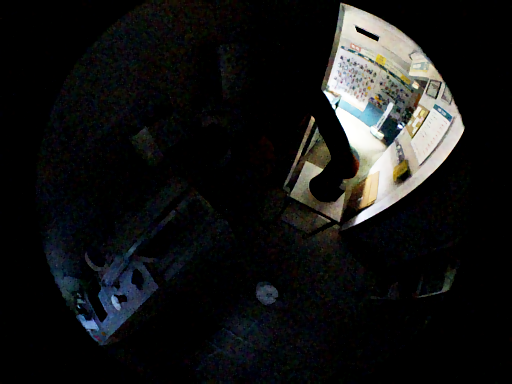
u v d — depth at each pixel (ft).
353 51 5.808
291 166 4.602
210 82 2.114
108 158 1.355
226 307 3.537
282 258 4.559
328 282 4.002
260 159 2.346
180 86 1.745
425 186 1.296
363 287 3.649
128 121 1.371
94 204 1.296
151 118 1.717
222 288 3.912
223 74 1.854
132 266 1.609
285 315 3.407
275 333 2.984
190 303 3.447
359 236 4.169
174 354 1.753
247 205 5.574
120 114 0.715
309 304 3.591
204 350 2.291
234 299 3.726
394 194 2.487
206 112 1.970
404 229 2.439
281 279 4.158
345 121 10.127
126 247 1.223
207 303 3.549
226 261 4.434
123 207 1.474
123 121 1.287
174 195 1.677
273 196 5.832
